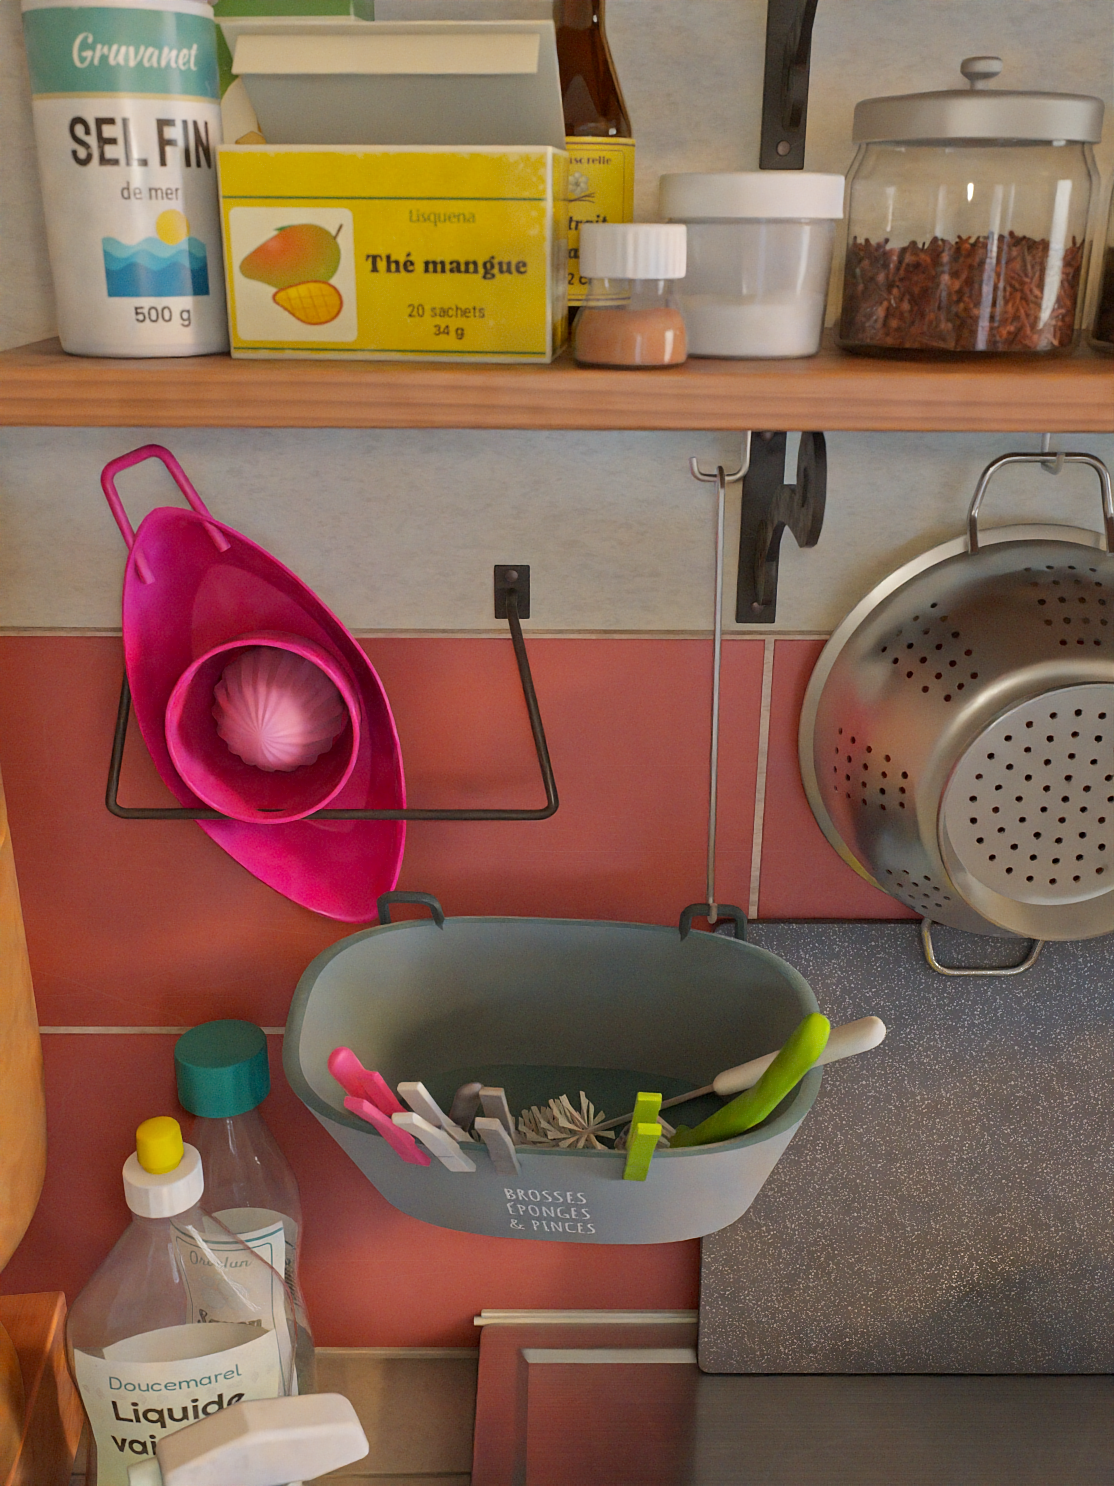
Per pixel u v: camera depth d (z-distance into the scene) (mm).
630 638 715
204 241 510
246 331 511
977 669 628
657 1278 860
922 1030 780
